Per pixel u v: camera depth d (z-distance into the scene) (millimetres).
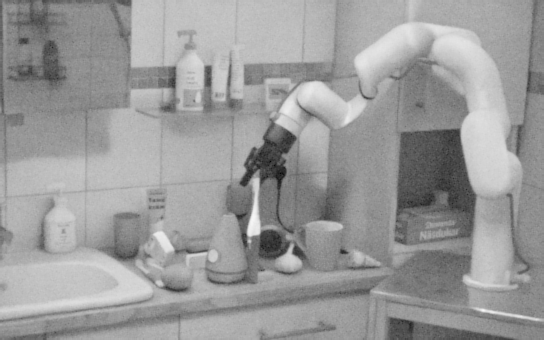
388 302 2649
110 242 3001
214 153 3092
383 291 2660
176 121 3020
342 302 2834
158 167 3023
